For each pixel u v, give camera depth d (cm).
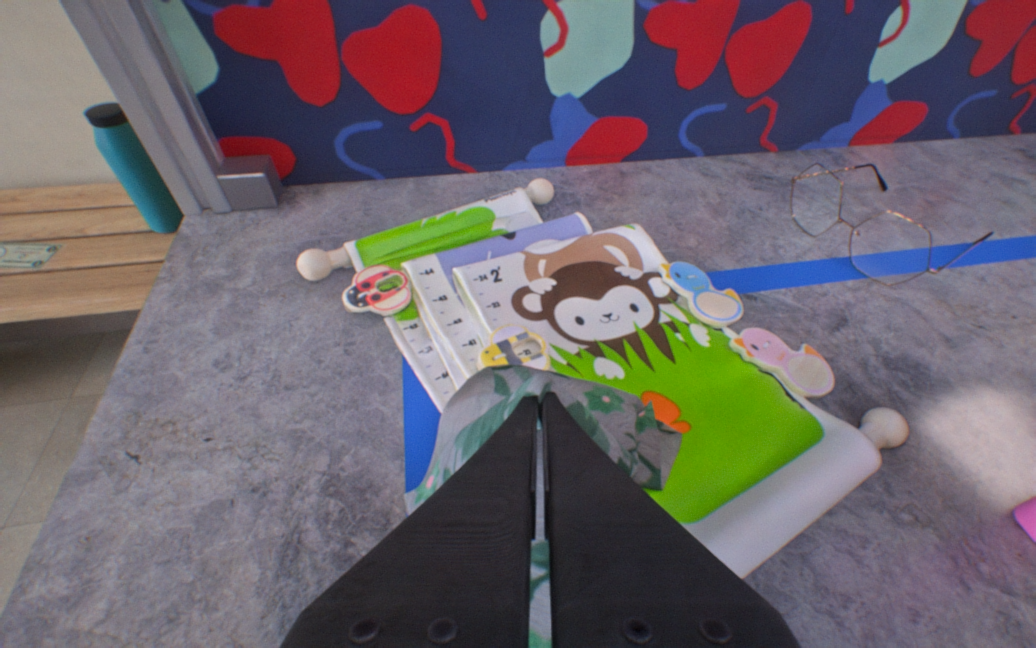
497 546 9.1
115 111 74.6
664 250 44.4
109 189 96.4
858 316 39.8
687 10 44.5
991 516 28.8
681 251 44.5
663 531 9.6
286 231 43.8
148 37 34.9
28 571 24.6
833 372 35.7
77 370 120.6
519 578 8.4
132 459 28.8
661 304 38.3
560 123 49.9
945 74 55.3
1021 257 46.2
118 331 129.5
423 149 48.8
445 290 37.7
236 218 44.7
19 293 76.6
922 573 26.5
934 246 46.8
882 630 24.5
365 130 46.3
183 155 41.6
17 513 97.2
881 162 57.6
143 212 84.6
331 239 43.3
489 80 45.3
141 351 34.1
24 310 75.2
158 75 36.2
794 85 52.3
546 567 19.7
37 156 95.7
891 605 25.3
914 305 41.0
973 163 58.4
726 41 47.3
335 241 43.2
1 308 74.4
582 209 48.2
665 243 45.1
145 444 29.5
